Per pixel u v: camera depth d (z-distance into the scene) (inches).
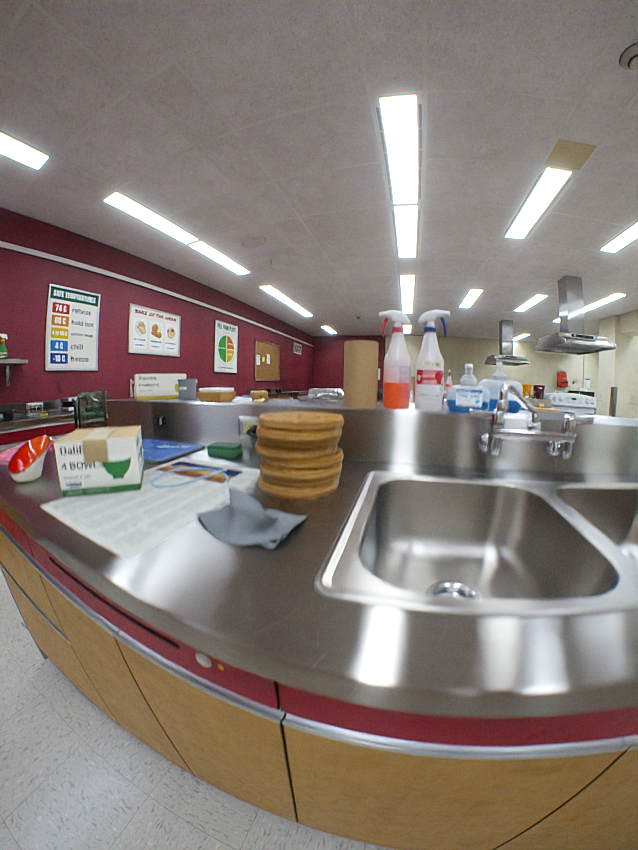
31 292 66.84
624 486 19.15
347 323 283.40
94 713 21.43
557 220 68.27
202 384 169.91
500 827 6.65
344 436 31.86
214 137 48.89
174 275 135.41
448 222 86.70
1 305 57.39
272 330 254.93
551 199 59.29
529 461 26.13
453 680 6.11
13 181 40.42
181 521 15.92
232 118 43.62
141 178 58.72
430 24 20.55
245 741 10.59
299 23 22.26
